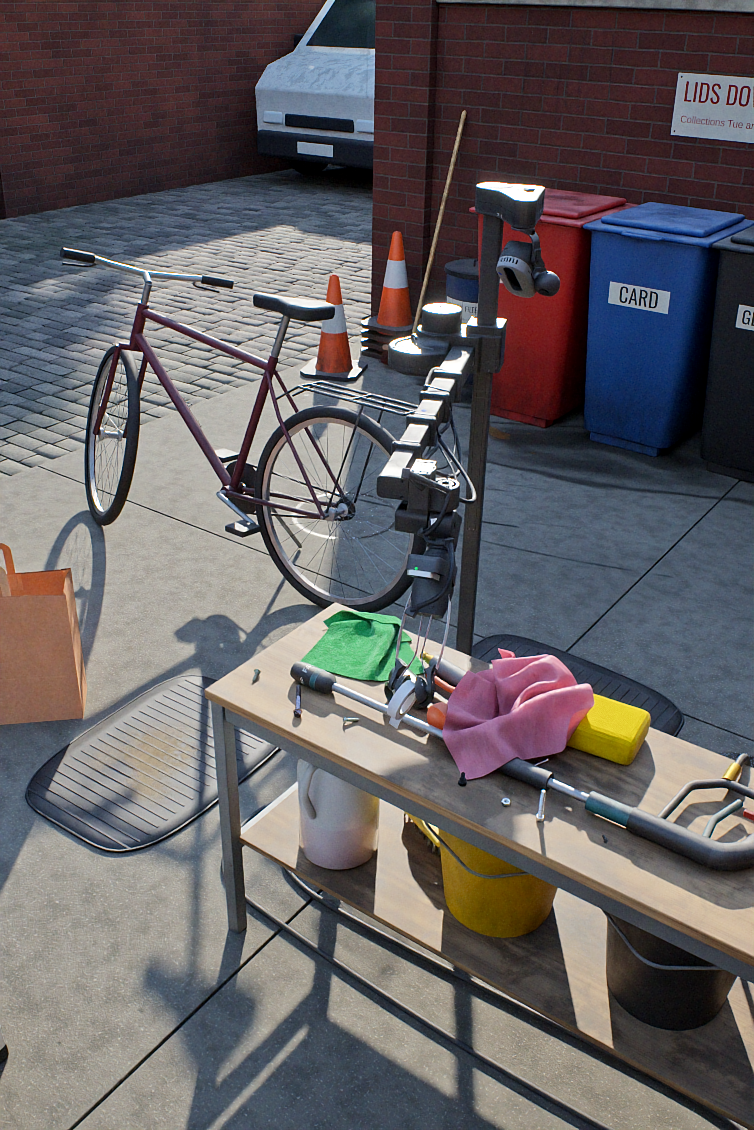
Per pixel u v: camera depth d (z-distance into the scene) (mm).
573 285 4342
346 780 1739
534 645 3128
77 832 2396
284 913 2205
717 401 4153
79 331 5980
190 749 2669
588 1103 1823
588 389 4486
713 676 3008
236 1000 2007
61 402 4936
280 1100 1821
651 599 3391
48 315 6267
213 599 3346
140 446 4460
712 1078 1581
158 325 6093
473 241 5380
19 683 2707
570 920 1861
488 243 2049
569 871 1497
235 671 1918
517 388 4696
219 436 4573
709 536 3798
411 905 1888
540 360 4561
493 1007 2003
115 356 3499
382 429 2988
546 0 4636
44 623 2637
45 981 2034
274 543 3350
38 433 4583
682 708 2869
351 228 8760
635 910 1463
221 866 2307
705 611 3329
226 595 3370
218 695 1852
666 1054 1618
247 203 9767
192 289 6853
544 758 1712
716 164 4511
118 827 2414
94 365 5454
